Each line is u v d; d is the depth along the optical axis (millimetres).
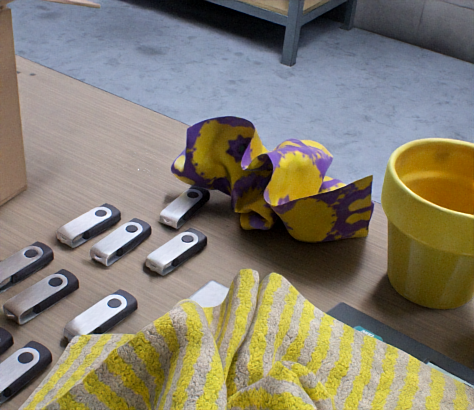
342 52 3235
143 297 522
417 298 538
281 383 326
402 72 3119
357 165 2462
